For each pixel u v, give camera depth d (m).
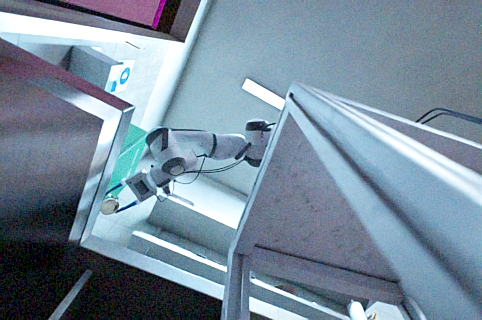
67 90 0.361
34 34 0.538
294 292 1.431
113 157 0.450
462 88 2.038
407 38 1.893
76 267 0.564
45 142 0.312
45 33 0.564
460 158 0.392
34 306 0.628
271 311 0.644
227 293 0.408
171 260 1.224
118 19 2.150
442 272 0.075
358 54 1.949
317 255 0.538
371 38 1.899
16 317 0.649
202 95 2.116
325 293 1.819
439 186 0.084
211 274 1.259
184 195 2.016
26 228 0.371
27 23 0.510
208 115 2.189
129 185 0.900
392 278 0.562
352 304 1.695
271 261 0.503
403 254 0.090
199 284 0.604
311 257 0.541
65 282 0.587
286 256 0.530
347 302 1.855
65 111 0.323
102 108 0.368
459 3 1.789
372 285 0.532
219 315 0.624
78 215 0.430
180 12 1.600
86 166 0.372
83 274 0.552
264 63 1.995
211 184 2.372
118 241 1.370
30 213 0.360
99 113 0.352
